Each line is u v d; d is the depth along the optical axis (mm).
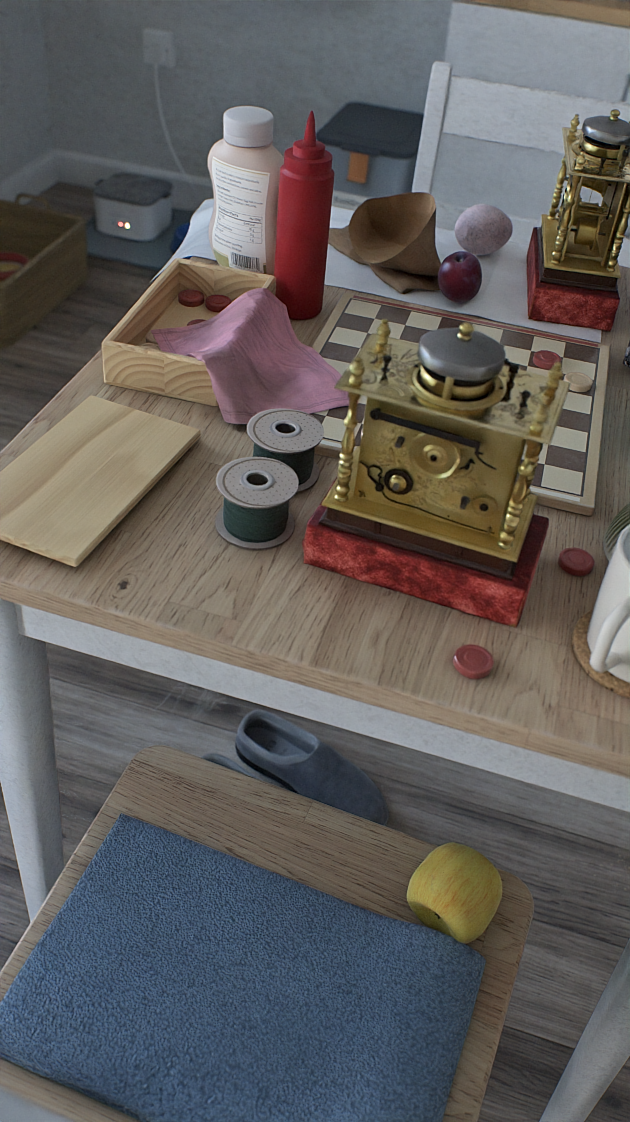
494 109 1454
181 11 2771
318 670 698
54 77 2999
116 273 2739
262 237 1088
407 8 2599
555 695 696
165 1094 735
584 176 1022
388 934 834
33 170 3038
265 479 787
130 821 899
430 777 1543
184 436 870
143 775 965
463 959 820
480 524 726
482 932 833
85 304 2592
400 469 721
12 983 781
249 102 2873
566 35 2159
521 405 673
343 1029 775
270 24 2724
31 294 2423
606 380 1012
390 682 693
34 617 806
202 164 3032
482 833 1474
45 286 2479
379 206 1197
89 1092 742
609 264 1085
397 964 811
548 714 682
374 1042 764
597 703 693
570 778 736
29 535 756
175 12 2778
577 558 799
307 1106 732
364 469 733
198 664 781
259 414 851
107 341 923
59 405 917
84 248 2626
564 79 2214
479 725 684
